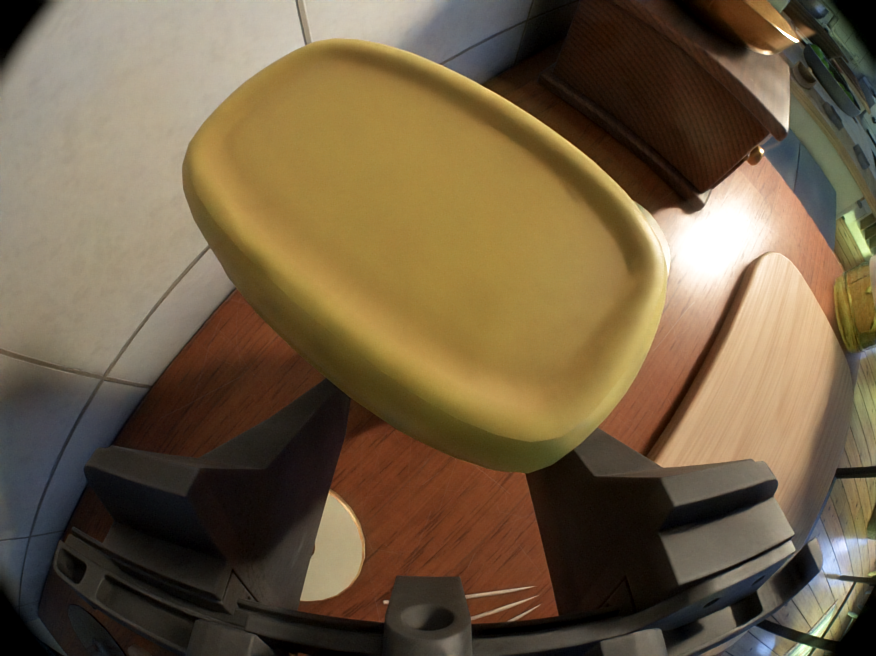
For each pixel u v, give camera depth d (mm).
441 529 167
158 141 89
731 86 127
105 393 138
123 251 105
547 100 224
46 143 50
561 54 197
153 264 124
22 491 92
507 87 224
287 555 77
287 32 95
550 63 234
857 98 705
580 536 74
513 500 172
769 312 189
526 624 53
